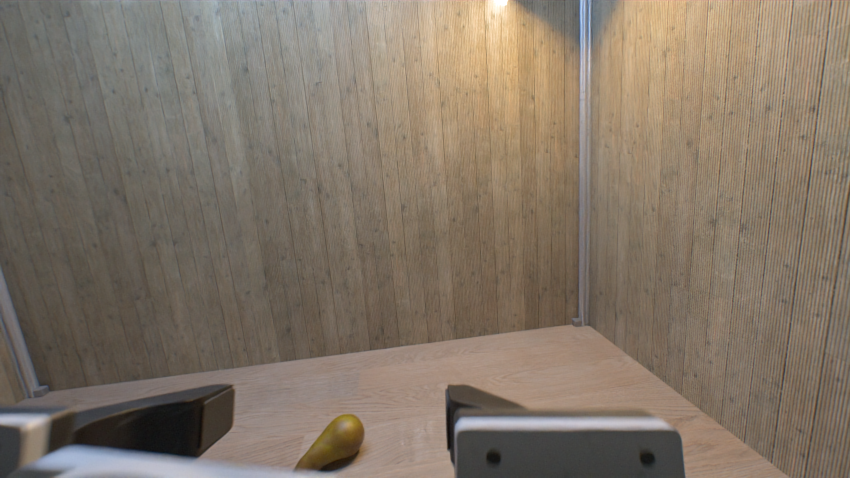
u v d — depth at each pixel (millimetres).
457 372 752
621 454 64
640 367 716
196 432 119
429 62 766
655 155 630
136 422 107
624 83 691
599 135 788
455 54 769
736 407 521
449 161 811
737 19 464
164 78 714
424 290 861
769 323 462
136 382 814
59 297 768
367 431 601
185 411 117
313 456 512
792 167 418
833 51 369
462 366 773
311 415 653
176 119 730
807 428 429
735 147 485
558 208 862
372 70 756
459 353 827
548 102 812
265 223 789
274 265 809
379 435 590
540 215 860
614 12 698
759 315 475
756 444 496
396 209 817
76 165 725
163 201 756
